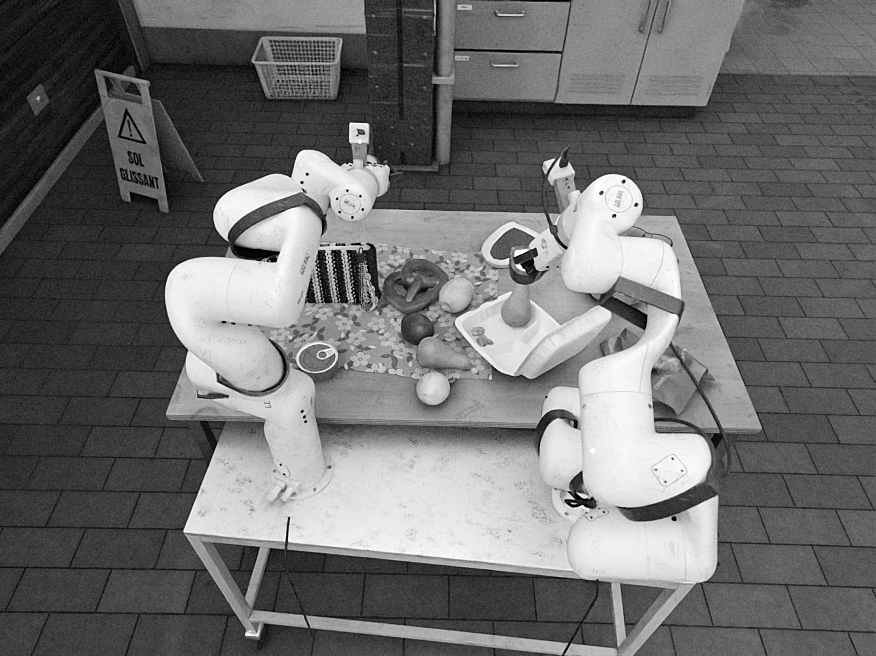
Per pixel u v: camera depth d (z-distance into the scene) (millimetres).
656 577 740
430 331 1328
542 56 3375
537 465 1290
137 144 2815
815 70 4141
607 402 710
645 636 1363
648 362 730
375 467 1279
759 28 4600
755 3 4932
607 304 813
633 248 766
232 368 847
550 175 907
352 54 3977
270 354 900
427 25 2736
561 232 880
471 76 3462
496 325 1414
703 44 3318
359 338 1382
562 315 1444
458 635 1526
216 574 1331
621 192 773
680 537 724
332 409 1252
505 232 1633
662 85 3483
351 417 1240
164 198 2928
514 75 3454
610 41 3312
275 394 967
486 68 3428
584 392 738
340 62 4017
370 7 2685
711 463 675
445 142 3211
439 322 1420
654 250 769
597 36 3294
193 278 788
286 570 1166
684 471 669
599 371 724
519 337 1356
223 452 1297
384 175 1224
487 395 1283
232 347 837
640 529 739
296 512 1209
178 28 3888
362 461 1288
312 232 835
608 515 764
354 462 1286
